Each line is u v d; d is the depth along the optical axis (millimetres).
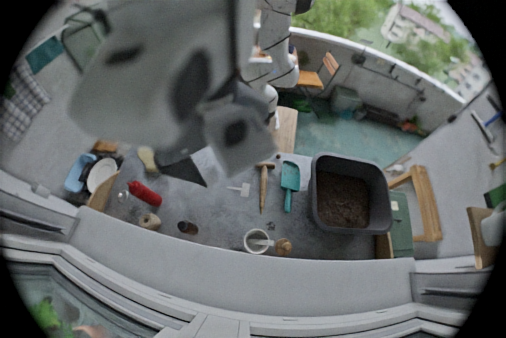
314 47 1584
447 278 208
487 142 391
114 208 595
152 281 331
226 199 637
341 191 622
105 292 230
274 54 485
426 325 166
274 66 534
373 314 269
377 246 527
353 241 560
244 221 599
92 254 339
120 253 361
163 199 627
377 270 362
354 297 321
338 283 349
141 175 675
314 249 551
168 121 50
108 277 273
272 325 255
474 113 446
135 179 664
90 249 347
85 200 910
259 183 671
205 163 709
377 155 1808
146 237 402
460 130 585
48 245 239
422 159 947
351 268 373
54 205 384
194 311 266
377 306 296
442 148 748
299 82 1624
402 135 2031
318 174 638
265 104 158
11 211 160
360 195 606
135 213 592
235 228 586
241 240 566
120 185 647
